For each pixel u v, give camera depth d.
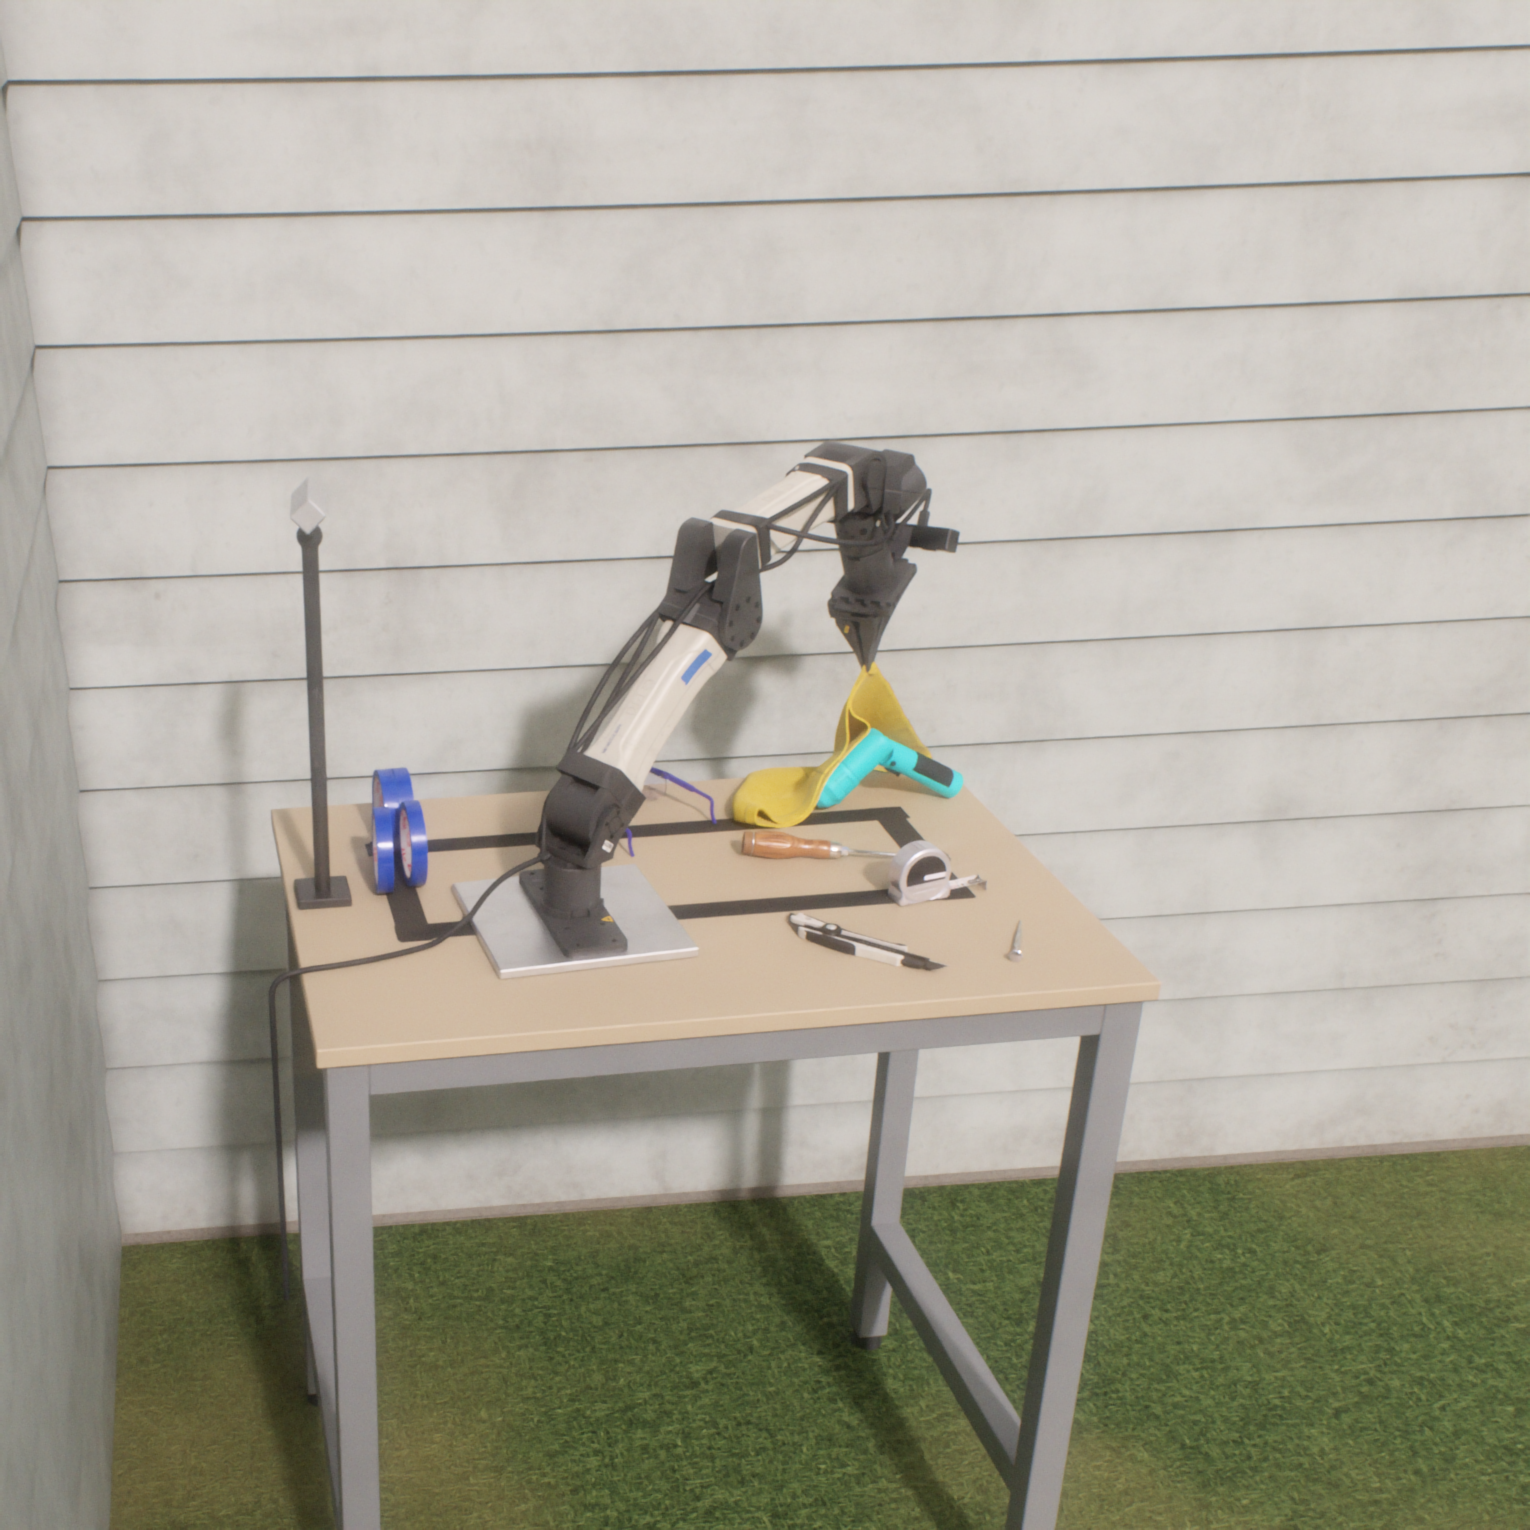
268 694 2.807
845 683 2.902
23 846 2.071
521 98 2.499
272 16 2.423
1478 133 2.658
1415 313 2.760
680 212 2.583
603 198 2.556
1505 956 3.248
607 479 2.725
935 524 2.805
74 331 2.553
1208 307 2.723
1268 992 3.223
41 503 2.583
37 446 2.521
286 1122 3.119
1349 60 2.602
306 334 2.587
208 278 2.547
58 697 2.595
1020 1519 2.412
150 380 2.596
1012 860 2.338
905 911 2.222
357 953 2.141
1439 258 2.725
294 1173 3.167
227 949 2.972
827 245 2.621
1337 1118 3.357
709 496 2.751
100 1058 2.966
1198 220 2.667
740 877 2.302
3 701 1.975
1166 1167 3.379
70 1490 2.153
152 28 2.413
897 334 2.687
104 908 2.924
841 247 2.624
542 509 2.731
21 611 2.218
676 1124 3.214
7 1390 1.650
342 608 2.761
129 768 2.825
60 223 2.502
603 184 2.550
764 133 2.549
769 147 2.557
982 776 2.996
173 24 2.414
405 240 2.557
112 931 2.939
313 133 2.487
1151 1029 3.237
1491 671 3.016
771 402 2.701
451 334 2.608
